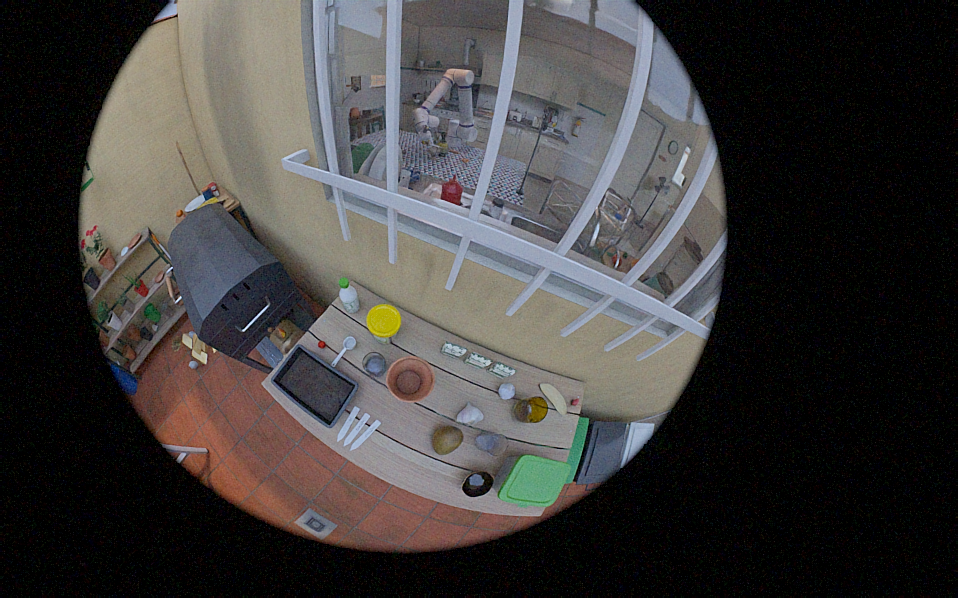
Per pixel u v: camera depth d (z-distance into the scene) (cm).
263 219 99.2
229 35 31.3
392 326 50.3
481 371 49.7
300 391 40.9
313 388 42.2
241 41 31.3
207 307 44.8
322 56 21.2
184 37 43.2
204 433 49.6
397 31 15.6
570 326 26.1
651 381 22.5
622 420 42.9
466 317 50.9
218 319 47.2
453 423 38.7
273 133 47.5
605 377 34.6
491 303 42.4
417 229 44.5
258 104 43.5
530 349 45.2
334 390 42.6
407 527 30.5
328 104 26.4
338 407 39.1
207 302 46.0
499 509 15.1
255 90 40.7
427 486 24.6
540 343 41.6
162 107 68.8
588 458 26.7
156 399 45.4
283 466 54.3
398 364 45.4
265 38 28.3
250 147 60.3
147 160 73.5
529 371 47.7
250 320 60.4
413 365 47.2
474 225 25.0
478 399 43.4
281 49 29.0
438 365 51.9
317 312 141.1
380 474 27.4
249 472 42.1
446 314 55.1
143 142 64.8
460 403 42.9
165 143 84.3
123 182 56.7
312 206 58.2
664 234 11.0
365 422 38.7
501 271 36.2
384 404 43.0
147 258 89.1
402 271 52.9
